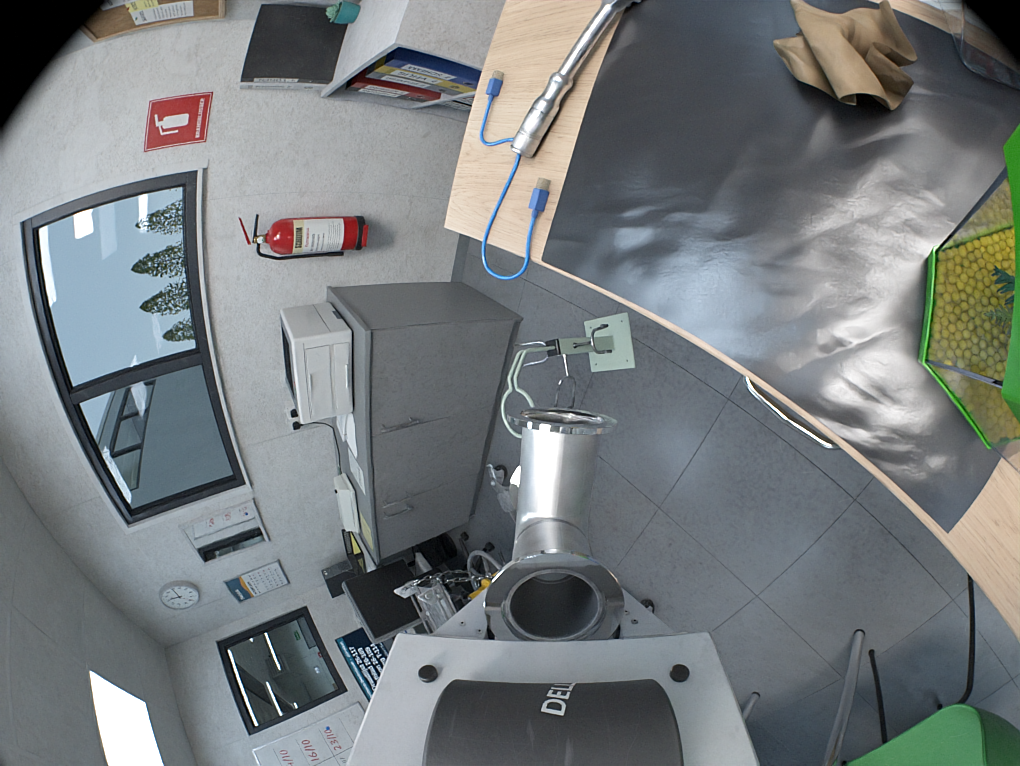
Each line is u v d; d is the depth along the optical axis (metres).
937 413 0.139
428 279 1.693
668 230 0.244
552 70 0.247
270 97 0.656
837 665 0.874
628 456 1.374
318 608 2.427
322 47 0.540
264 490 1.738
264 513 1.819
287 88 0.651
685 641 0.103
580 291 1.310
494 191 0.364
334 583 2.370
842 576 0.845
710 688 0.085
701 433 1.125
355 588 1.821
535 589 0.172
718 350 0.249
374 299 1.353
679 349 1.098
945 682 0.539
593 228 0.292
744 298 0.221
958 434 0.129
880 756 0.409
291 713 1.774
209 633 1.890
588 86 0.232
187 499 1.394
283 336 1.241
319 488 2.032
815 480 0.872
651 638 0.106
